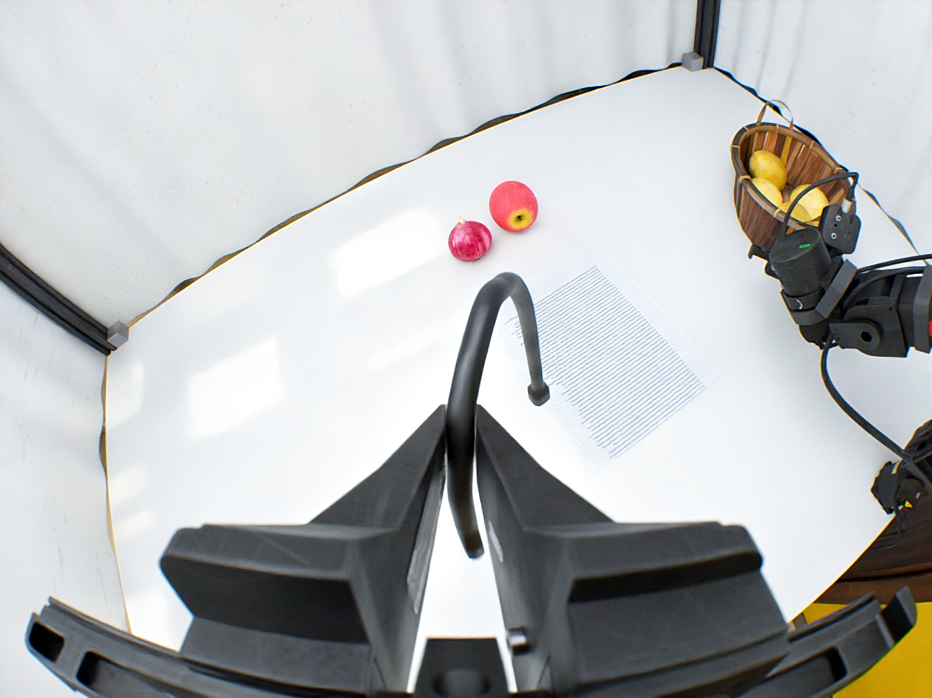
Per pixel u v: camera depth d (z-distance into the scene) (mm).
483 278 653
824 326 351
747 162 620
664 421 503
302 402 624
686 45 785
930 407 392
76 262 636
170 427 660
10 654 236
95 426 685
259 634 51
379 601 59
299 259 759
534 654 64
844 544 370
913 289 236
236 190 714
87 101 437
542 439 529
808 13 458
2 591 290
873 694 478
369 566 54
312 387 632
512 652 69
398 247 718
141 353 759
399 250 714
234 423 634
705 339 537
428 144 812
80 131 462
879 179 533
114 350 785
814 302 336
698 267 586
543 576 59
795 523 405
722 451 470
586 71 795
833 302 313
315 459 580
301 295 718
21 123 379
